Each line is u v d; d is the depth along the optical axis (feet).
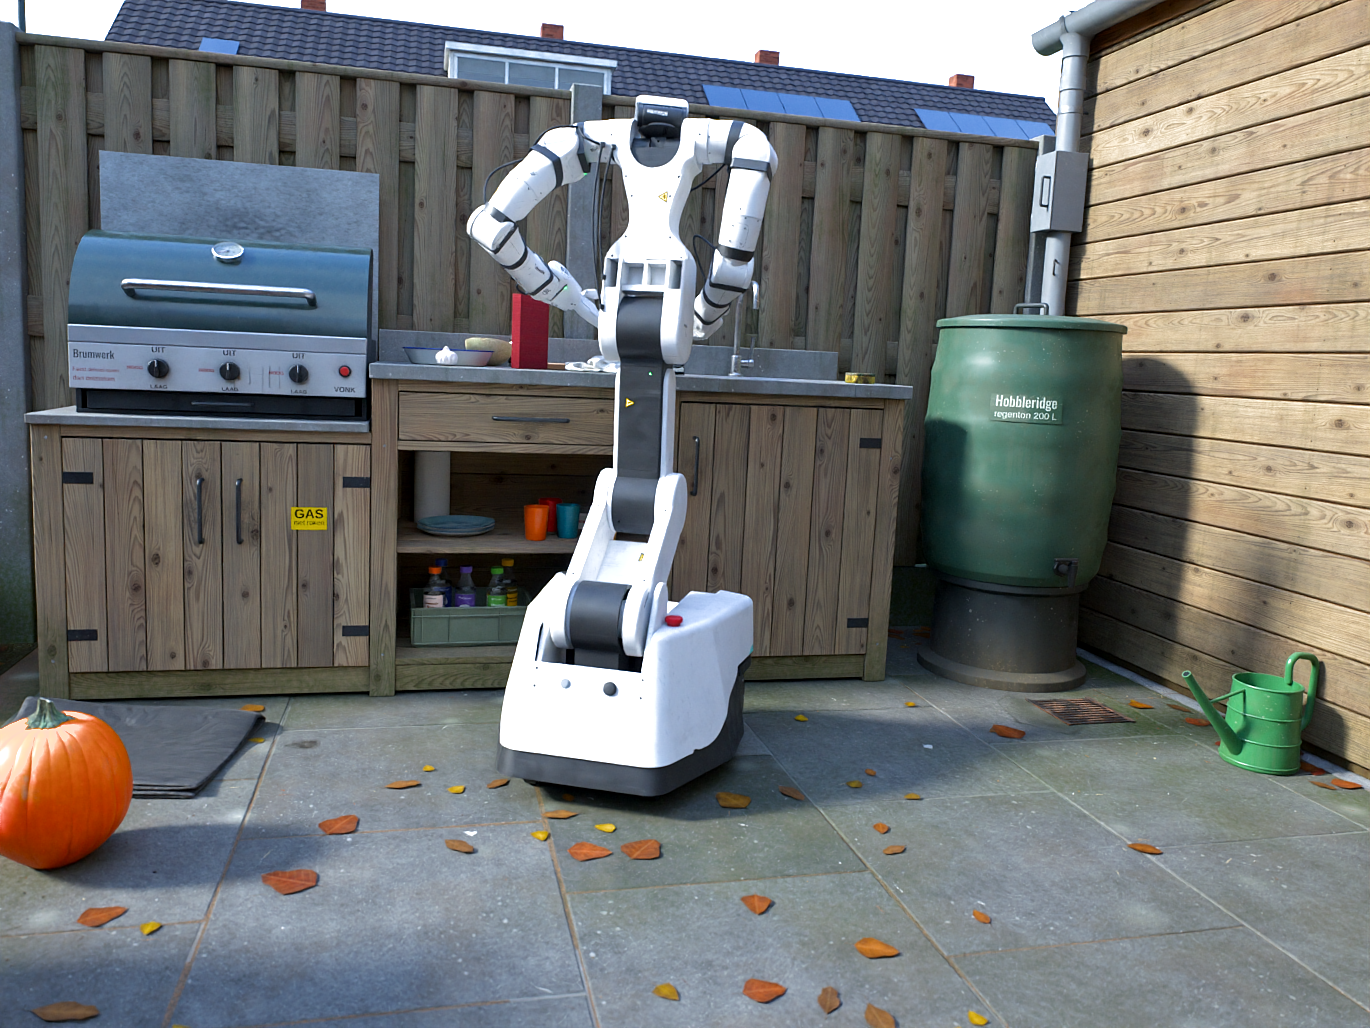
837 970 5.494
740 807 7.462
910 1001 5.252
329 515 9.142
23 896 5.841
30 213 10.257
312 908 5.863
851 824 7.274
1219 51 10.180
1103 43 11.920
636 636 7.281
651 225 7.976
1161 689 10.815
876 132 12.066
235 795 7.273
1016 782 8.164
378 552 9.289
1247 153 9.812
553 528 10.597
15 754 5.859
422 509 10.689
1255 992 5.464
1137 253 11.321
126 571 8.815
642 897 6.149
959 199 12.421
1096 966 5.639
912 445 12.716
